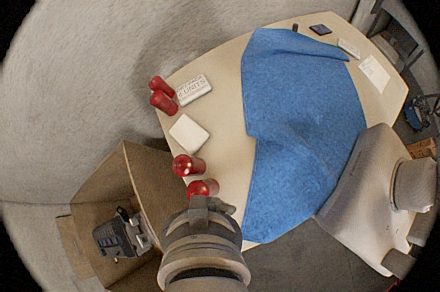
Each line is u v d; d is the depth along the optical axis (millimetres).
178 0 251
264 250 890
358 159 204
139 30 281
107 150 665
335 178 251
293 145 274
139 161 490
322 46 320
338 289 478
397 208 89
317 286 603
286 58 356
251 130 324
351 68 291
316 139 289
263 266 846
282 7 377
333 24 340
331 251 701
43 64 123
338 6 360
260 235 273
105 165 499
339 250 673
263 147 321
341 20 332
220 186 330
